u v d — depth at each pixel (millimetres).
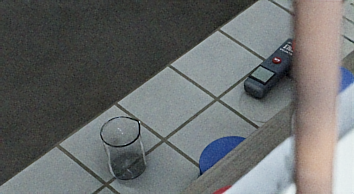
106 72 2524
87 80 2504
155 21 2655
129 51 2576
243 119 1292
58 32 2620
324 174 256
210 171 789
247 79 1306
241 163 795
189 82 1336
